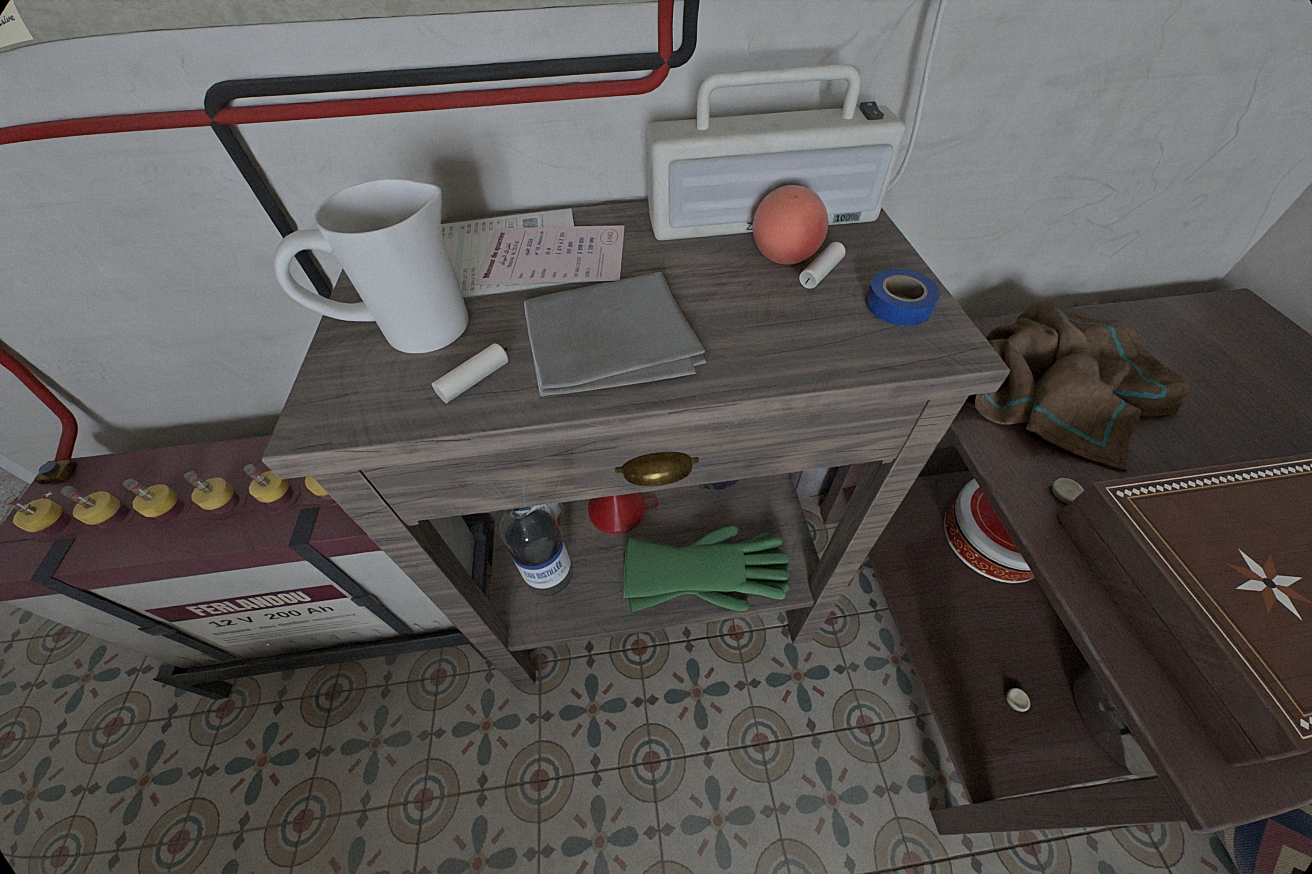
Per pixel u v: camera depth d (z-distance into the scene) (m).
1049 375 0.663
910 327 0.481
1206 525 0.513
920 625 0.919
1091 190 0.736
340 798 0.910
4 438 0.805
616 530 0.972
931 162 0.671
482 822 0.885
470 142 0.577
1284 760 0.449
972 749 0.800
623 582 0.918
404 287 0.415
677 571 0.893
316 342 0.483
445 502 0.502
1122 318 0.817
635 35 0.523
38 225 0.581
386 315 0.434
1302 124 0.701
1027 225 0.767
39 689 1.031
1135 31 0.585
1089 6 0.560
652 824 0.878
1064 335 0.690
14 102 0.493
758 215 0.509
